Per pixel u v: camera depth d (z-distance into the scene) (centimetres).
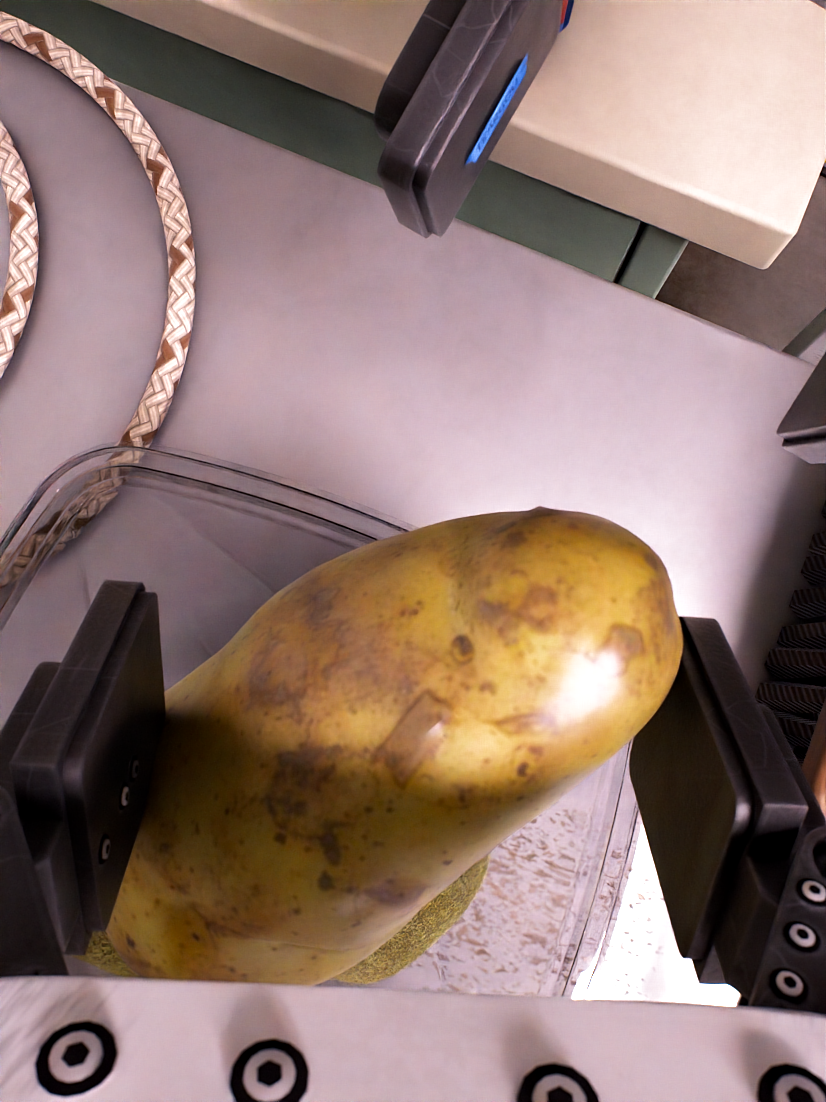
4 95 35.5
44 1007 7.4
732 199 32.8
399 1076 7.1
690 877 12.2
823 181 128.7
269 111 39.8
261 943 13.2
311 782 12.6
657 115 33.3
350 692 12.7
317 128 39.5
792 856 11.0
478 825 12.3
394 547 14.3
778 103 33.4
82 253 34.4
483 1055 7.3
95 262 34.4
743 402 33.7
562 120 33.2
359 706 12.6
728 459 33.3
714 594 32.5
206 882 13.1
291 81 37.1
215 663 14.9
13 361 33.7
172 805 13.6
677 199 33.5
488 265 34.5
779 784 10.9
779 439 33.4
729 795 11.1
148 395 32.6
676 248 37.3
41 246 34.5
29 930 8.8
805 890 9.9
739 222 33.2
